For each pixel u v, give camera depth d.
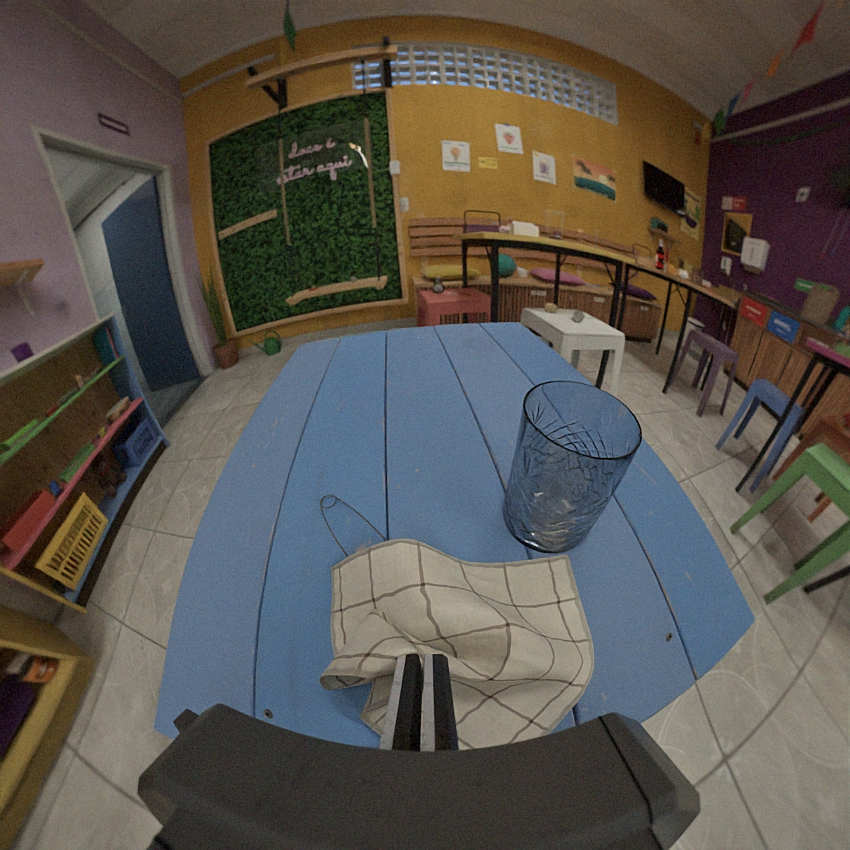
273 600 0.161
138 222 0.871
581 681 0.098
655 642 0.102
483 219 1.671
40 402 0.337
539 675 0.094
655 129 0.758
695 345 2.129
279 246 1.653
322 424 0.331
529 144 1.208
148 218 0.893
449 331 0.563
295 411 0.360
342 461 0.279
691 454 0.878
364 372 0.434
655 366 1.595
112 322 0.648
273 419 0.350
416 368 0.431
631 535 0.180
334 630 0.143
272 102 0.735
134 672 0.253
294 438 0.313
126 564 0.555
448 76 0.780
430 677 0.067
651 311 1.753
